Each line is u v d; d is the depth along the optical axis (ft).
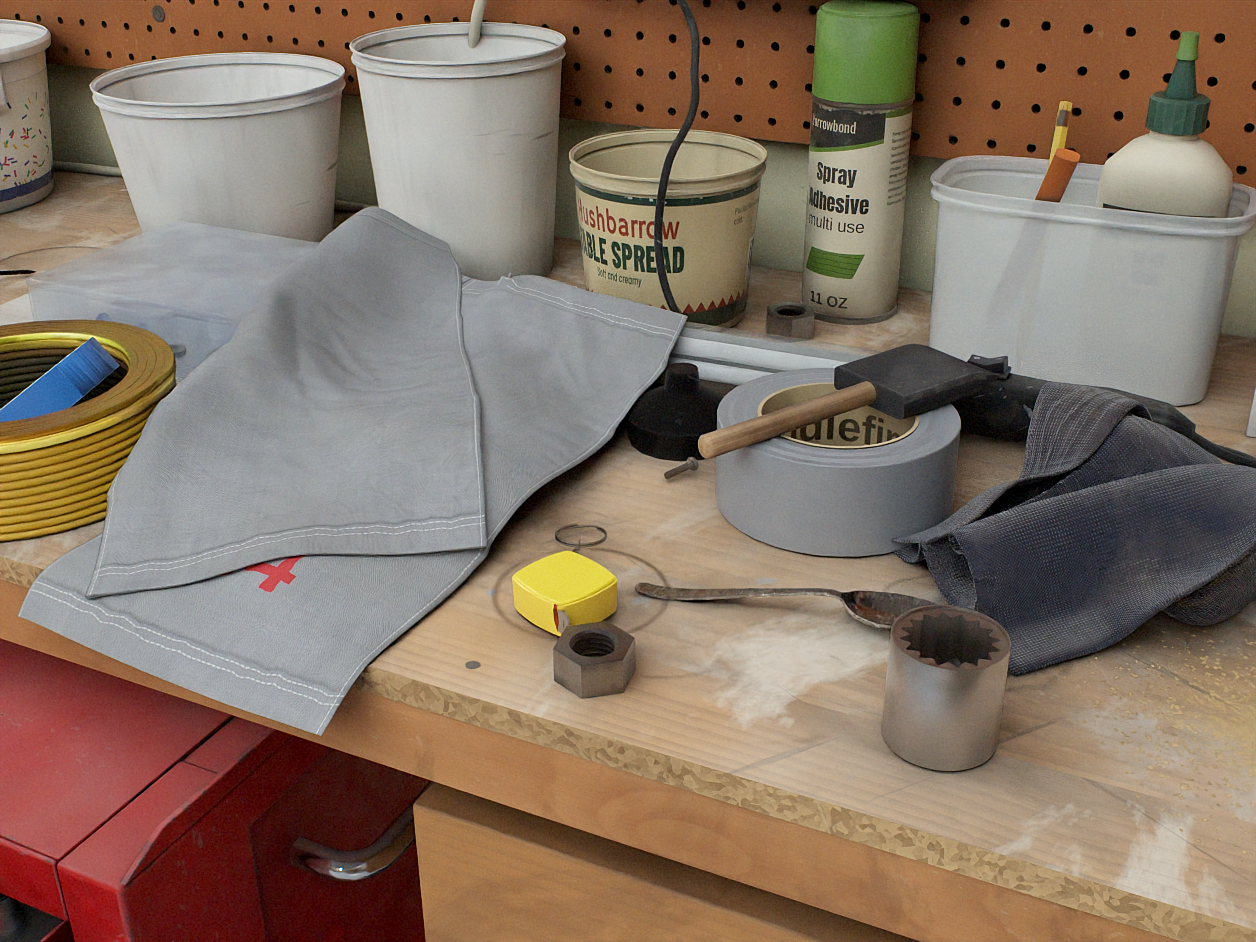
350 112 3.832
